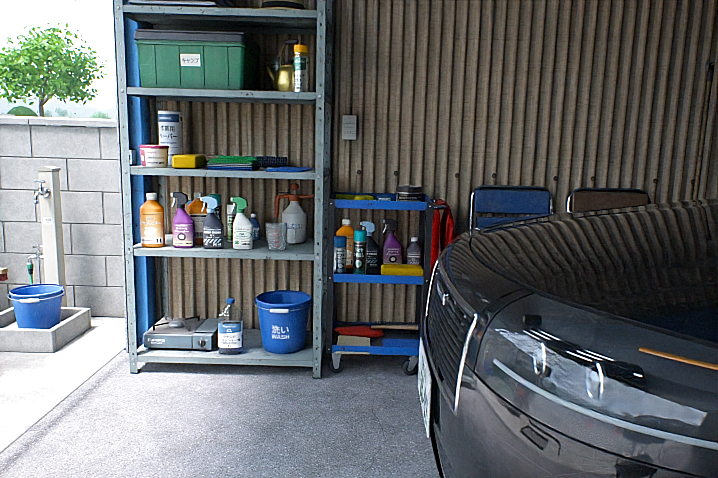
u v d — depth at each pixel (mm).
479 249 1718
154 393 2612
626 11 2958
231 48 2605
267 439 2240
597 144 3051
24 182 3531
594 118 3039
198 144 3092
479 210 3070
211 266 3205
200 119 3060
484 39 2990
